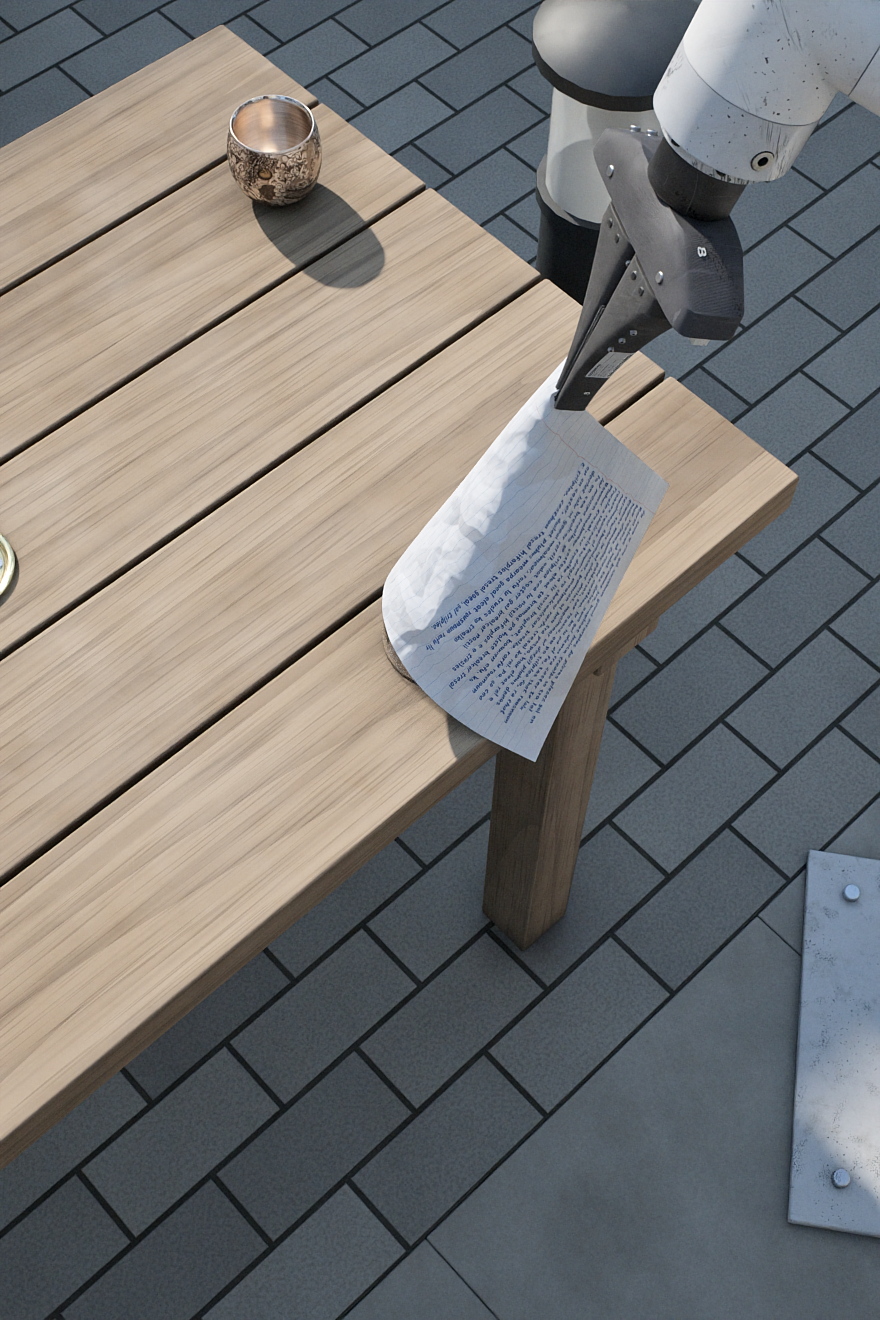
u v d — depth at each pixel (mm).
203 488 1224
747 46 761
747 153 798
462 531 1041
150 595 1174
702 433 1264
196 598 1174
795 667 2050
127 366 1281
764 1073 1785
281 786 1100
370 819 1089
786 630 2077
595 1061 1786
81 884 1060
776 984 1837
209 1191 1704
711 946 1858
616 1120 1754
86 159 1396
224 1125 1739
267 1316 1644
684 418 1271
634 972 1840
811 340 2327
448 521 1056
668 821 1936
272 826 1085
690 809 1945
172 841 1077
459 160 2490
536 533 1033
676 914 1877
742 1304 1663
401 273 1340
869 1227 1693
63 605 1168
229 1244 1678
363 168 1400
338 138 1418
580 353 944
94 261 1336
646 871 1903
